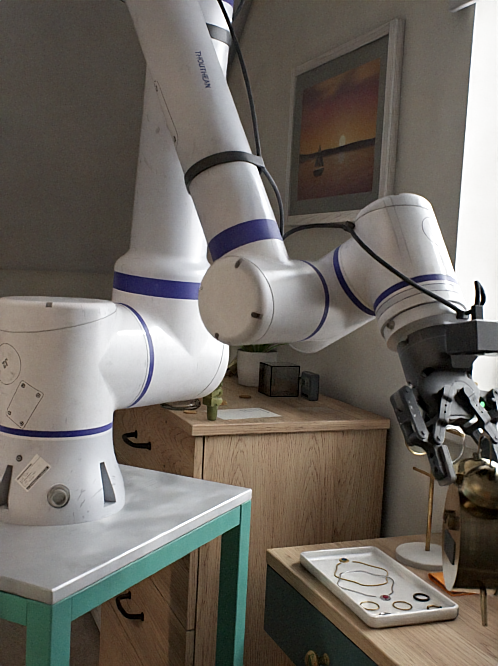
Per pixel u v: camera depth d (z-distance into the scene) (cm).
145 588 188.9
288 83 226.9
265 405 180.7
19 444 103.3
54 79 257.6
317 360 208.2
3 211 294.7
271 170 237.2
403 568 132.2
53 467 103.0
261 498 163.3
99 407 106.5
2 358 104.3
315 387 189.3
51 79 257.4
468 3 149.0
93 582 88.9
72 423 103.7
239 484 161.1
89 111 269.9
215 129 92.9
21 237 306.6
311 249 212.2
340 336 101.3
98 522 104.1
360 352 187.9
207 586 160.7
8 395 103.7
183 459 163.3
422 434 81.4
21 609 84.7
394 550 145.8
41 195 293.0
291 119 219.0
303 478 166.6
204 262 120.3
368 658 110.8
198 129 93.0
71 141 277.6
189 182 94.0
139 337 111.8
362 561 138.0
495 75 154.0
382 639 110.5
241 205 90.7
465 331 80.2
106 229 313.6
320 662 120.9
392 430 174.9
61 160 282.9
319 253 207.9
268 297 85.1
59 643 84.3
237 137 93.8
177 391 120.1
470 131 153.2
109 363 107.0
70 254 319.6
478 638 112.5
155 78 97.3
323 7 207.7
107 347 106.9
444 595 121.7
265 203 92.7
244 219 90.3
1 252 310.2
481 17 151.5
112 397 109.7
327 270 95.9
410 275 88.5
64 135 275.0
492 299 159.2
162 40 95.9
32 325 101.6
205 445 157.5
